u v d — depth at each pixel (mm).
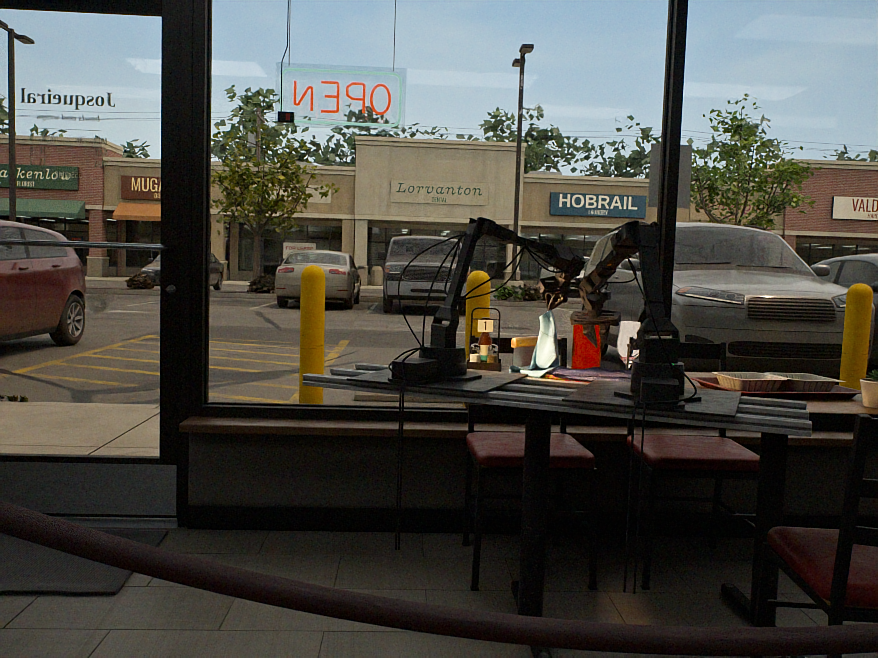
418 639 2292
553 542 3117
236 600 2514
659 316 1942
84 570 2698
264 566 2803
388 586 2664
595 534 2685
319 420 3150
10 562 2746
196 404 3152
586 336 2416
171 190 3144
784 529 1950
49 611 2394
